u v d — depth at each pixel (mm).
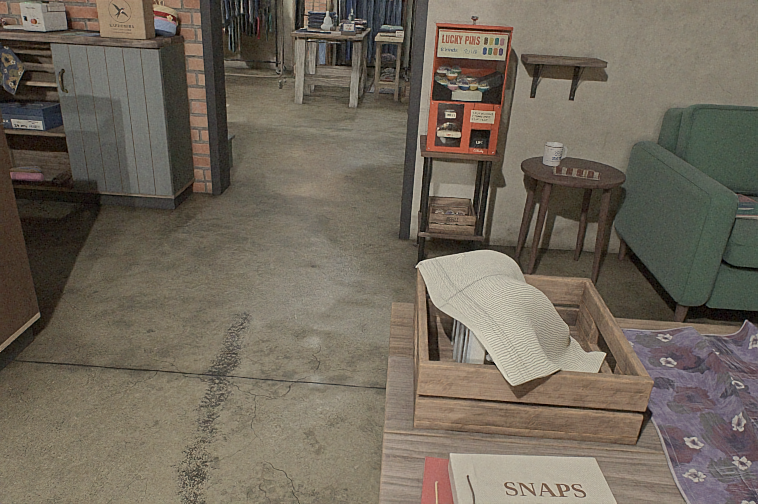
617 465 662
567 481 577
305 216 3343
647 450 687
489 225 3060
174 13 3060
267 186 3797
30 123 3182
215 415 1783
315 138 5042
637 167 2713
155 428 1718
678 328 927
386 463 647
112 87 3013
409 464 648
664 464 668
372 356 2109
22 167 3485
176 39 3138
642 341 906
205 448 1656
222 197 3563
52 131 3192
